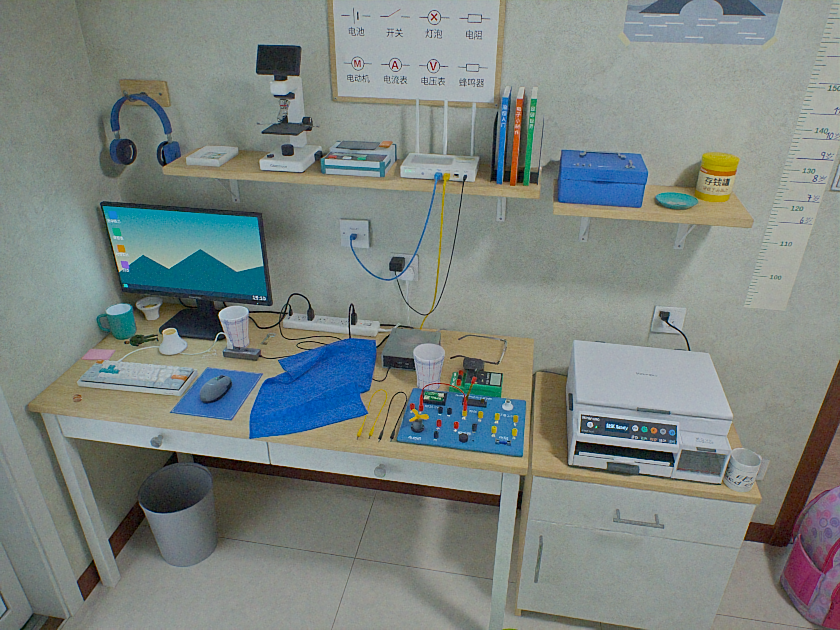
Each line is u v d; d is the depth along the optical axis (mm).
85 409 1669
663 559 1731
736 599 2038
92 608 1996
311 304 2095
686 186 1702
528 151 1558
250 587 2065
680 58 1557
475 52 1626
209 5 1693
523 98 1566
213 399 1686
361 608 2002
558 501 1697
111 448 2100
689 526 1659
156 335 1949
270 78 1758
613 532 1716
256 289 1927
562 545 1773
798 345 1865
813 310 1805
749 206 1698
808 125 1578
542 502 1709
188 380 1754
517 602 1940
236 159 1790
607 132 1671
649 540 1707
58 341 1811
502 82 1657
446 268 1945
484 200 1819
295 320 2014
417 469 1583
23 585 1912
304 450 1620
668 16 1518
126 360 1867
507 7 1570
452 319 2028
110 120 1824
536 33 1587
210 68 1774
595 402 1611
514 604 2018
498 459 1515
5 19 1531
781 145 1612
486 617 1978
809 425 1987
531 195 1583
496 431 1579
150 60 1793
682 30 1527
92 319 1946
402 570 2125
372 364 1849
